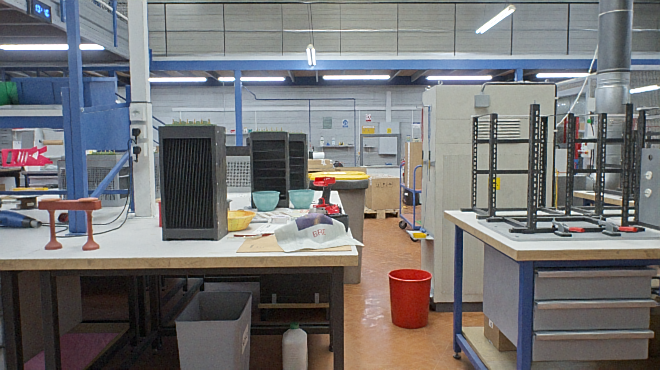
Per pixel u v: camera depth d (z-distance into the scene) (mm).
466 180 3313
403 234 6357
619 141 2650
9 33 6315
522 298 1750
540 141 2633
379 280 4214
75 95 2001
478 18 11694
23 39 6953
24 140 7242
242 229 2114
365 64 9238
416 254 5197
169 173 1874
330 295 2738
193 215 1878
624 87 4281
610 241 1812
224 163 1972
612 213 2399
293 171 3352
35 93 2311
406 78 11701
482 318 3276
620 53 4261
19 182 11722
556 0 11700
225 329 1953
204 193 1868
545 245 1751
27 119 2013
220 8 11533
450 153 3298
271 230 2101
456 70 10868
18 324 1696
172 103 11695
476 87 3265
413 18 11660
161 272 1674
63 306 2068
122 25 6911
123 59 7908
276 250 1685
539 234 1903
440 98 3265
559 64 9320
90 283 4184
